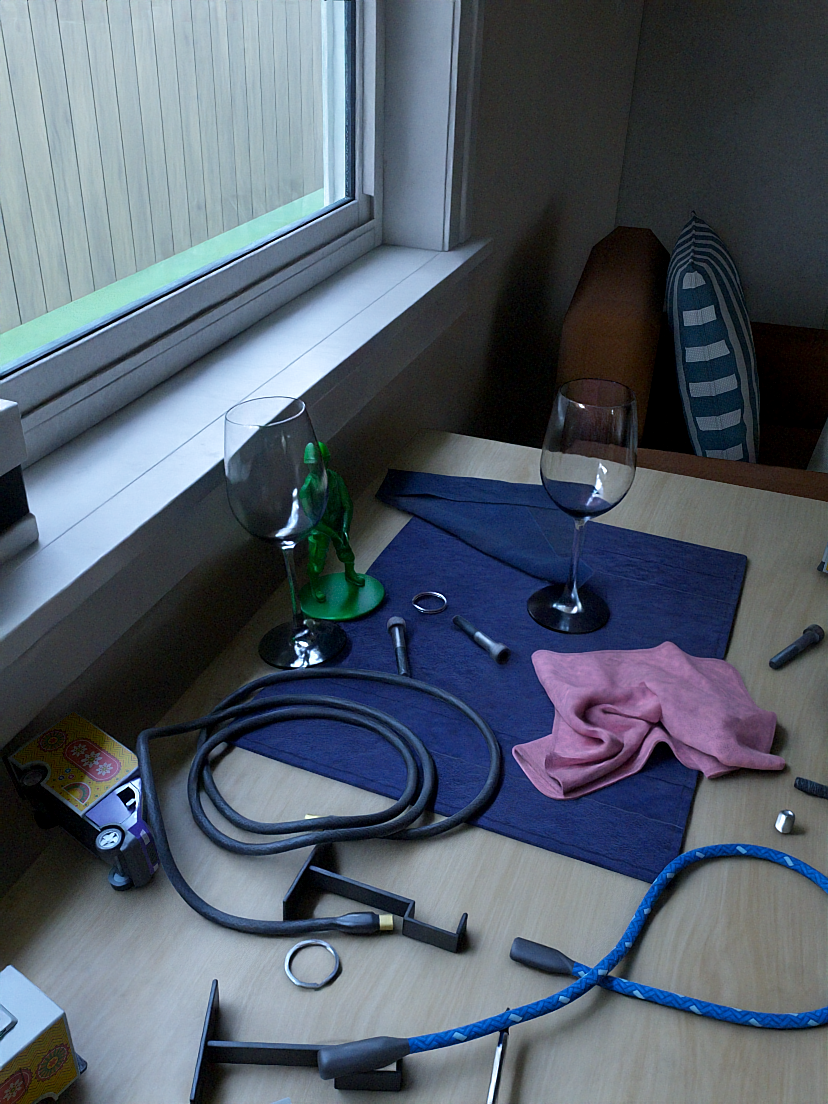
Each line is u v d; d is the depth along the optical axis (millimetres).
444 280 1304
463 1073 549
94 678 807
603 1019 579
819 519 1095
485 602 931
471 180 1420
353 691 816
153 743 762
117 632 795
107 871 657
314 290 1239
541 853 683
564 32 1810
